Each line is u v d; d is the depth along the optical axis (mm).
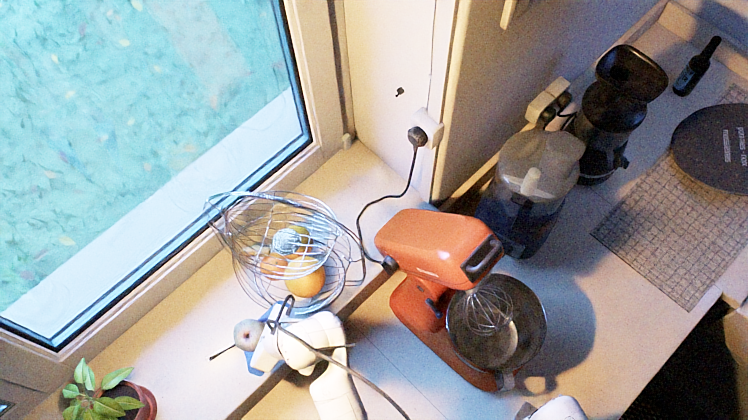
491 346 1519
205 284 1533
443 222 1289
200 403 1415
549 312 1607
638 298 1617
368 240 1572
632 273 1645
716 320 1725
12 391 1306
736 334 1688
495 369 1352
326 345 978
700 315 1595
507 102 1468
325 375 990
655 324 1588
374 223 1591
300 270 1408
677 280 1630
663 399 2338
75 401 1214
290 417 1513
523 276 1649
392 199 1618
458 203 1683
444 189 1574
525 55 1334
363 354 1573
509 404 1515
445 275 1214
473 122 1381
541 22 1268
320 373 1555
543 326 1401
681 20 1918
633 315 1599
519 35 1225
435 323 1546
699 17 1881
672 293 1616
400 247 1328
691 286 1623
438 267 1213
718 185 1673
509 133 1673
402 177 1646
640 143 1808
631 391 1521
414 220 1382
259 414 1518
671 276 1635
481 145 1552
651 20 1922
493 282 1486
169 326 1491
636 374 1537
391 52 1235
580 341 1574
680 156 1755
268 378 1439
